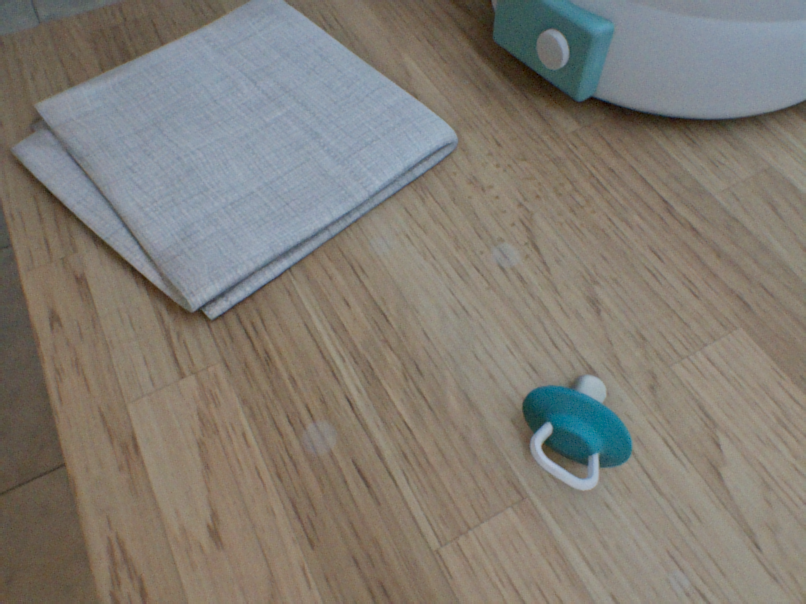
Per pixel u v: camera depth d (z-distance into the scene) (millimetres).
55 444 1174
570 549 220
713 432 242
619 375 255
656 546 220
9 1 1915
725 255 287
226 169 302
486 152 322
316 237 286
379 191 301
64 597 1035
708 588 213
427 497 229
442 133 315
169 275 265
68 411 247
